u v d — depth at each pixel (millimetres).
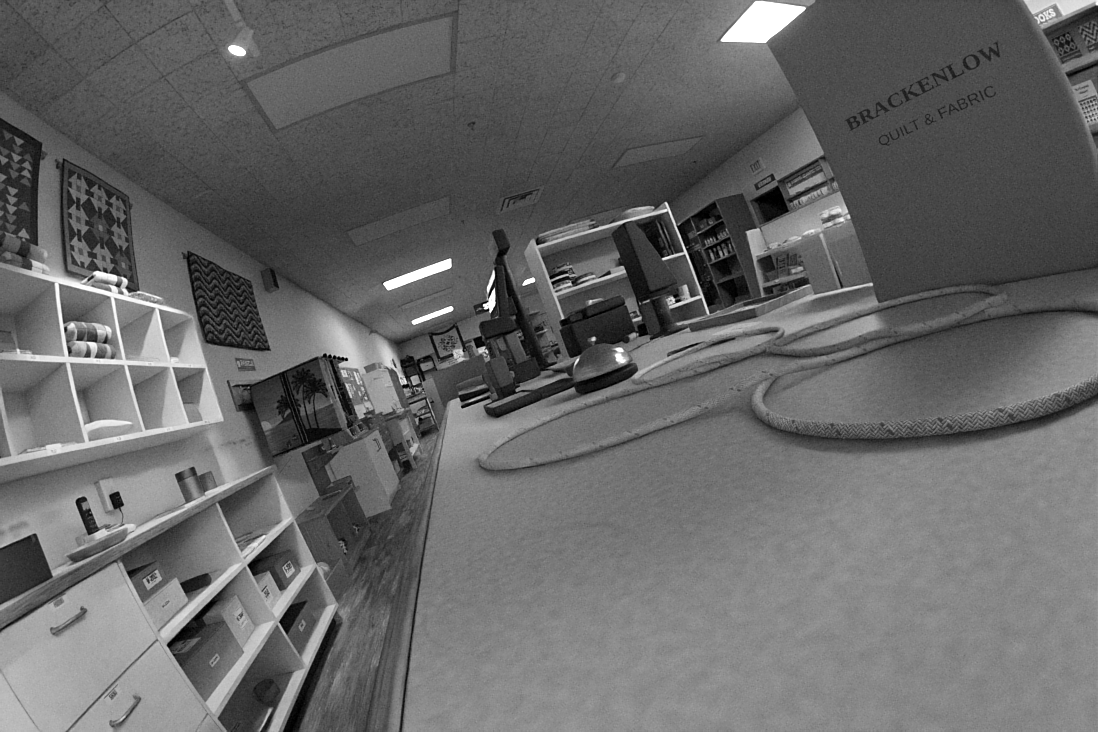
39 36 547
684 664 84
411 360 14479
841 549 97
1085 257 163
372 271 6103
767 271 4143
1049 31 837
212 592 1141
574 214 7261
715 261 7260
